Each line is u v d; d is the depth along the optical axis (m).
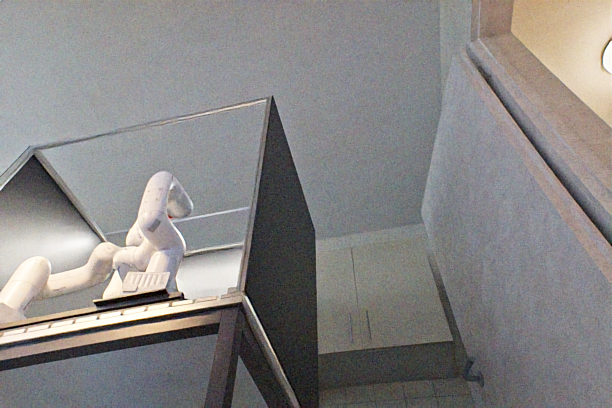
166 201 1.287
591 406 1.011
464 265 1.731
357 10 2.349
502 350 1.425
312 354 1.574
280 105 2.693
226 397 0.823
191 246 3.477
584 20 2.387
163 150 2.917
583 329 1.017
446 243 1.949
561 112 1.329
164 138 2.859
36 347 1.030
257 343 1.047
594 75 2.567
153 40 2.471
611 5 2.347
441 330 2.235
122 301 1.075
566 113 1.320
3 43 2.519
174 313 0.988
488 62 1.663
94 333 1.016
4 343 1.055
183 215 1.451
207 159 2.954
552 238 1.119
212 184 3.086
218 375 0.851
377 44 2.455
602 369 0.966
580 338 1.029
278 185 1.520
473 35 1.810
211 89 2.638
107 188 3.127
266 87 2.622
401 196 3.121
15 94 2.702
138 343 0.993
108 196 3.172
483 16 1.755
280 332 1.203
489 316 1.512
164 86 2.635
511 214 1.328
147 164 2.991
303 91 2.633
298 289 1.536
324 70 2.550
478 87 1.617
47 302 1.841
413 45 2.458
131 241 1.359
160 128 2.814
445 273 1.975
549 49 2.475
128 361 1.106
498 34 1.809
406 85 2.601
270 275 1.204
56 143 1.874
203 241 3.441
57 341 1.027
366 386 2.447
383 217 3.248
